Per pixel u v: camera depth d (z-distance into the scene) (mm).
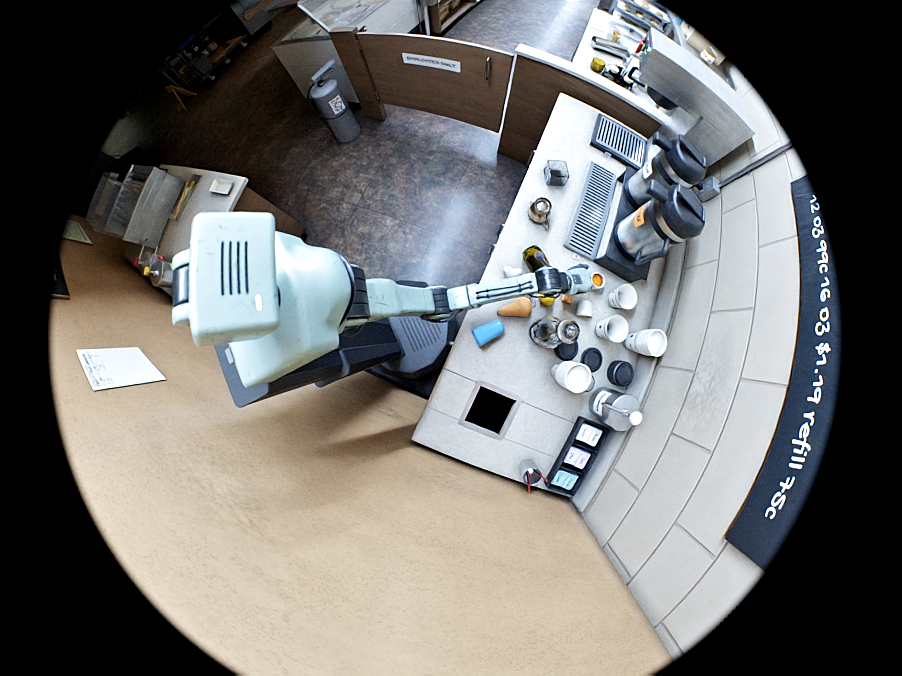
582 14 1842
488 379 1061
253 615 199
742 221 561
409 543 532
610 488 861
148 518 215
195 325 189
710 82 366
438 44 1020
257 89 2010
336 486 626
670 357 847
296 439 738
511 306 1013
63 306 327
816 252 225
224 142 2023
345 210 1968
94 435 227
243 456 537
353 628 263
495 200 1926
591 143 1015
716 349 621
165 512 255
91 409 260
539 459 1055
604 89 904
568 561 612
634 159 993
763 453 325
